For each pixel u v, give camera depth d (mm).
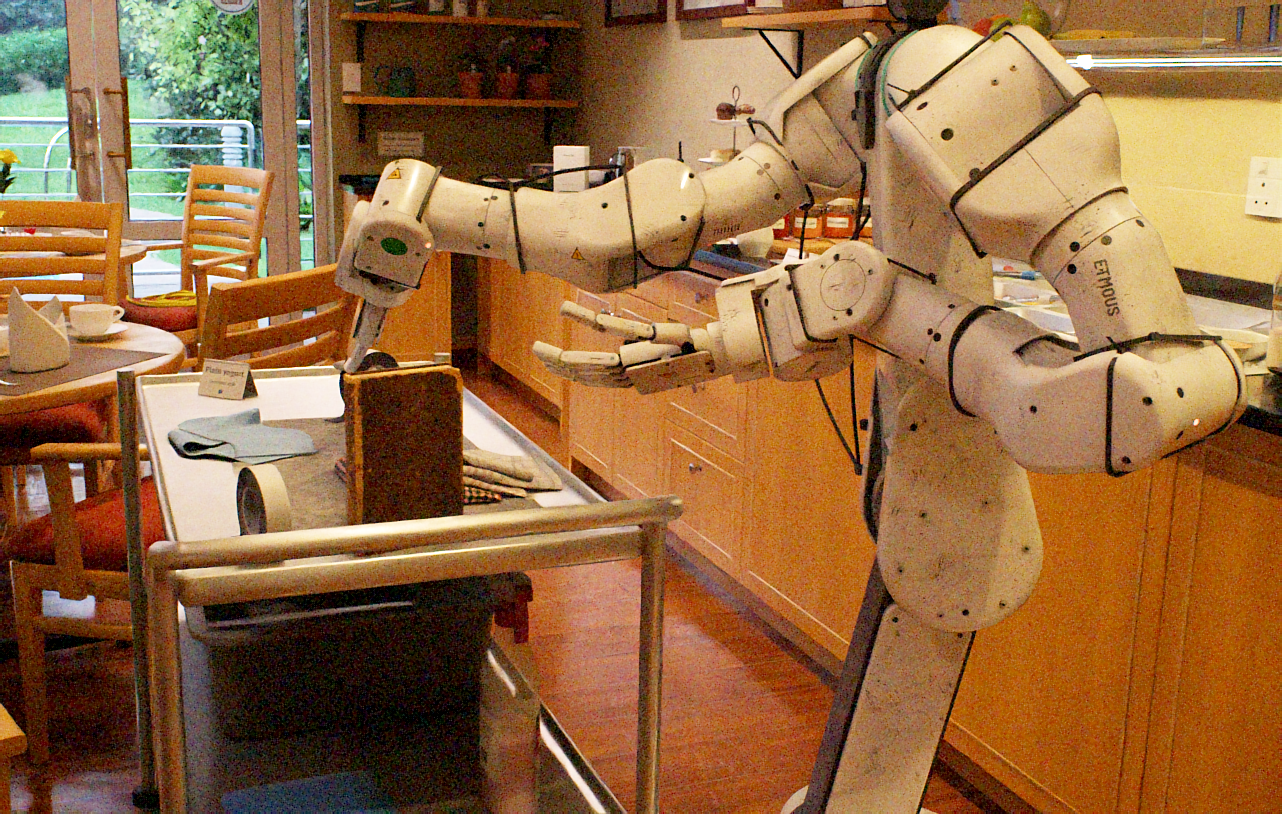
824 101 1549
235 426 1807
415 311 5934
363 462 1340
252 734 1678
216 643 1611
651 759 1459
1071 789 2289
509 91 6090
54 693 2982
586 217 1493
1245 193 2735
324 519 1460
